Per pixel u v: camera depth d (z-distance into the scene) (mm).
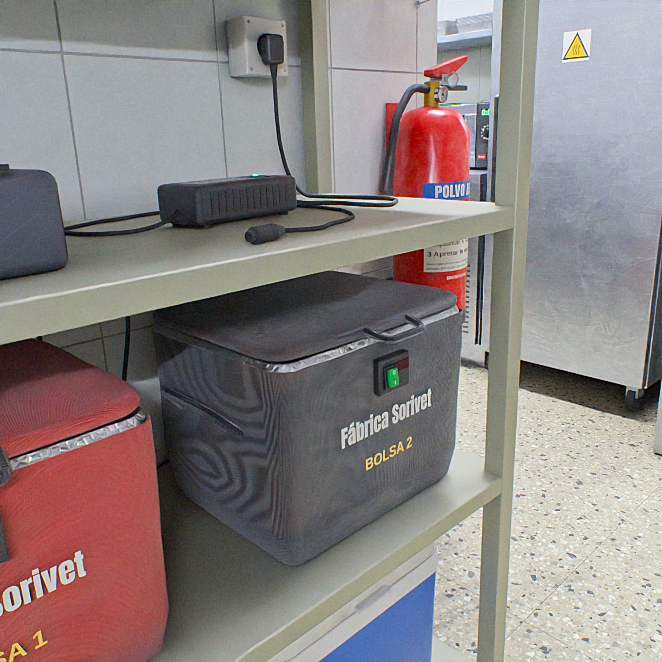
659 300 2338
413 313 863
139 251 639
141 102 954
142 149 968
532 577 1624
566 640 1422
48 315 474
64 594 585
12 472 529
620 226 2309
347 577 798
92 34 887
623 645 1403
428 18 1353
